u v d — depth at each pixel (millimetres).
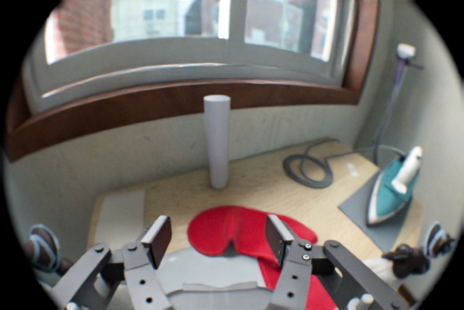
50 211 210
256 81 321
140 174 302
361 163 418
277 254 87
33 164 150
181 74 307
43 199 189
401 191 204
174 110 259
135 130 248
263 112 363
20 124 118
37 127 131
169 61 291
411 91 442
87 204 266
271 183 331
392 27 385
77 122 177
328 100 444
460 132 234
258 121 372
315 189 319
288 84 337
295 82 402
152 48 257
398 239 193
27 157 136
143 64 268
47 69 145
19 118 113
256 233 227
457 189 261
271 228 102
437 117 346
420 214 230
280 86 330
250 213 260
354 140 788
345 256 58
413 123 477
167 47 271
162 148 295
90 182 247
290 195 303
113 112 205
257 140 408
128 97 206
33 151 141
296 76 451
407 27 310
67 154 194
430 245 66
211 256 195
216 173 280
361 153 802
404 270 87
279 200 291
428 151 422
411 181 232
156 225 88
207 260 189
